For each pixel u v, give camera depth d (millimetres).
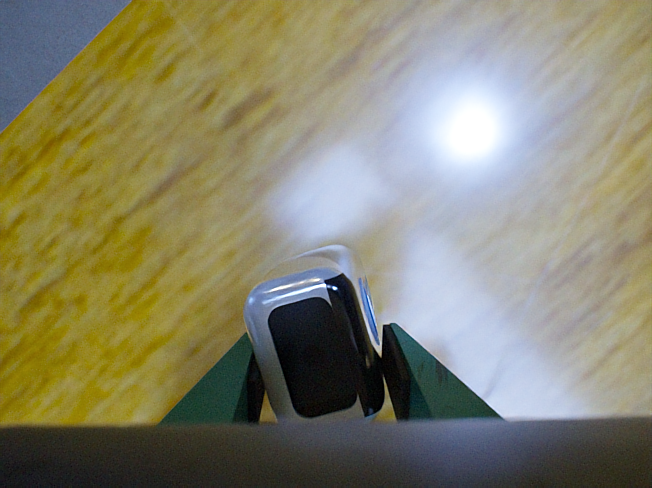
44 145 238
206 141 235
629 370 235
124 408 248
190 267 240
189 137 235
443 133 229
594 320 233
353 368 112
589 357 235
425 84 228
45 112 237
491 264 233
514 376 238
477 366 238
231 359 115
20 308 246
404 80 228
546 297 234
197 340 243
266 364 113
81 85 235
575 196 229
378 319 238
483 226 232
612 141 226
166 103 234
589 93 224
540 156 228
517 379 238
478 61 226
